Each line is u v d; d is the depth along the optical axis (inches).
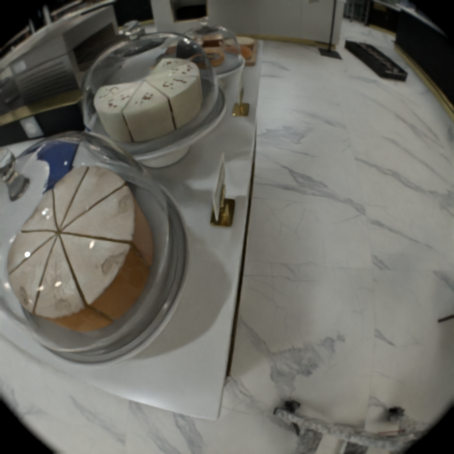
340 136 74.15
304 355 44.57
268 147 71.85
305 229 58.36
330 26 101.86
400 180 64.95
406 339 43.19
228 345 14.50
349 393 39.28
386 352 42.56
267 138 73.82
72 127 24.92
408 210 59.67
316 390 40.59
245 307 50.27
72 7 202.99
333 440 34.04
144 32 29.62
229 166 21.32
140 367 13.74
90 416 37.38
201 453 34.58
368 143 72.71
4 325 14.41
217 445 35.63
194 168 21.39
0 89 26.46
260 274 53.61
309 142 72.67
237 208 19.22
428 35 80.61
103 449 33.11
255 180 65.93
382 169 67.09
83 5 191.60
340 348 44.50
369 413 36.01
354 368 41.93
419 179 65.14
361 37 136.81
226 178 20.68
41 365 42.34
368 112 81.72
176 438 36.37
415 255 53.04
